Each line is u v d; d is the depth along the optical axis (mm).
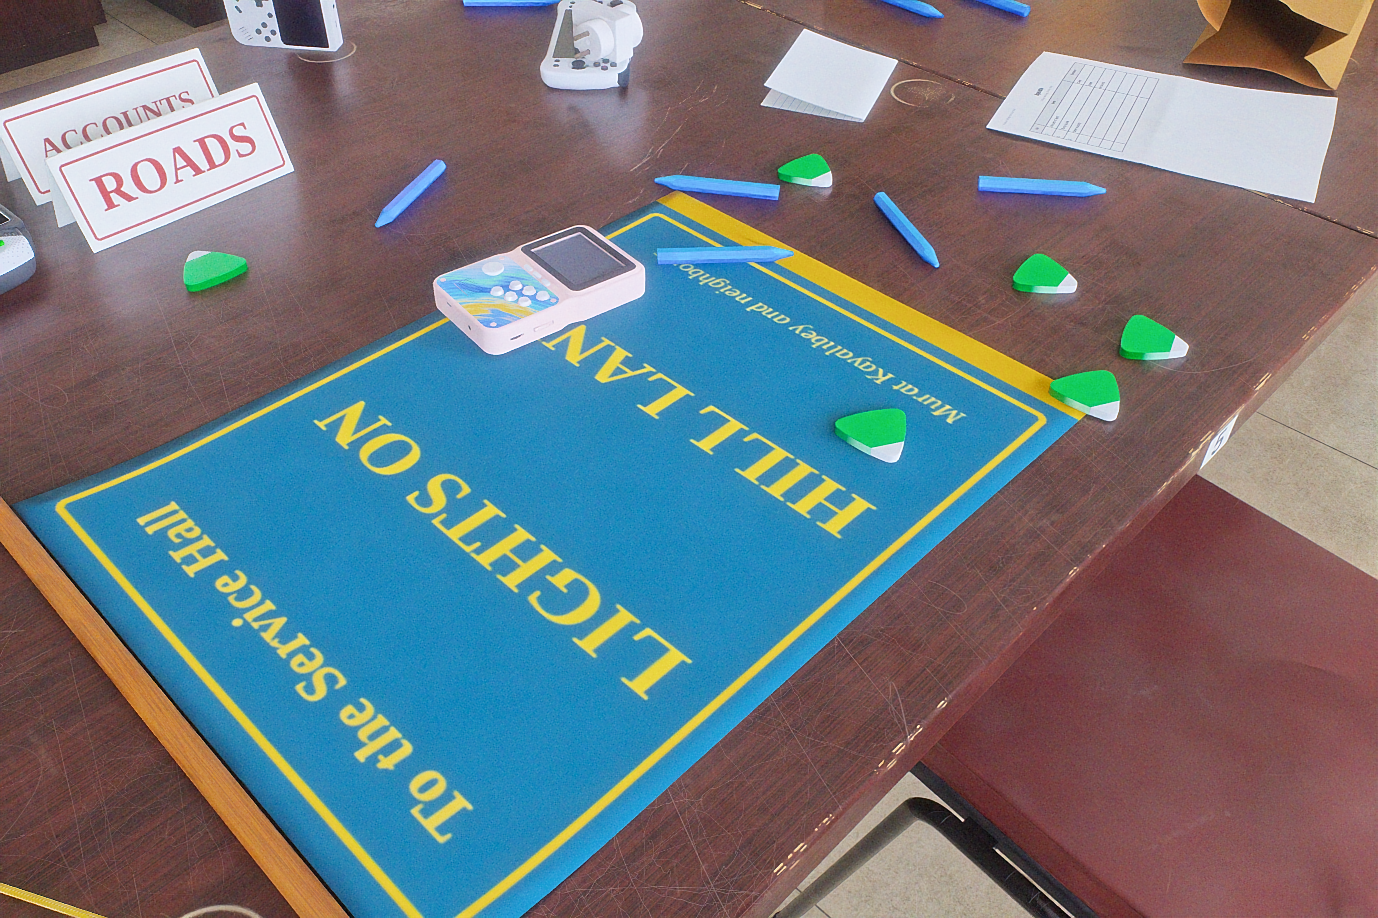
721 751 602
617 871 552
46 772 589
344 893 531
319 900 520
